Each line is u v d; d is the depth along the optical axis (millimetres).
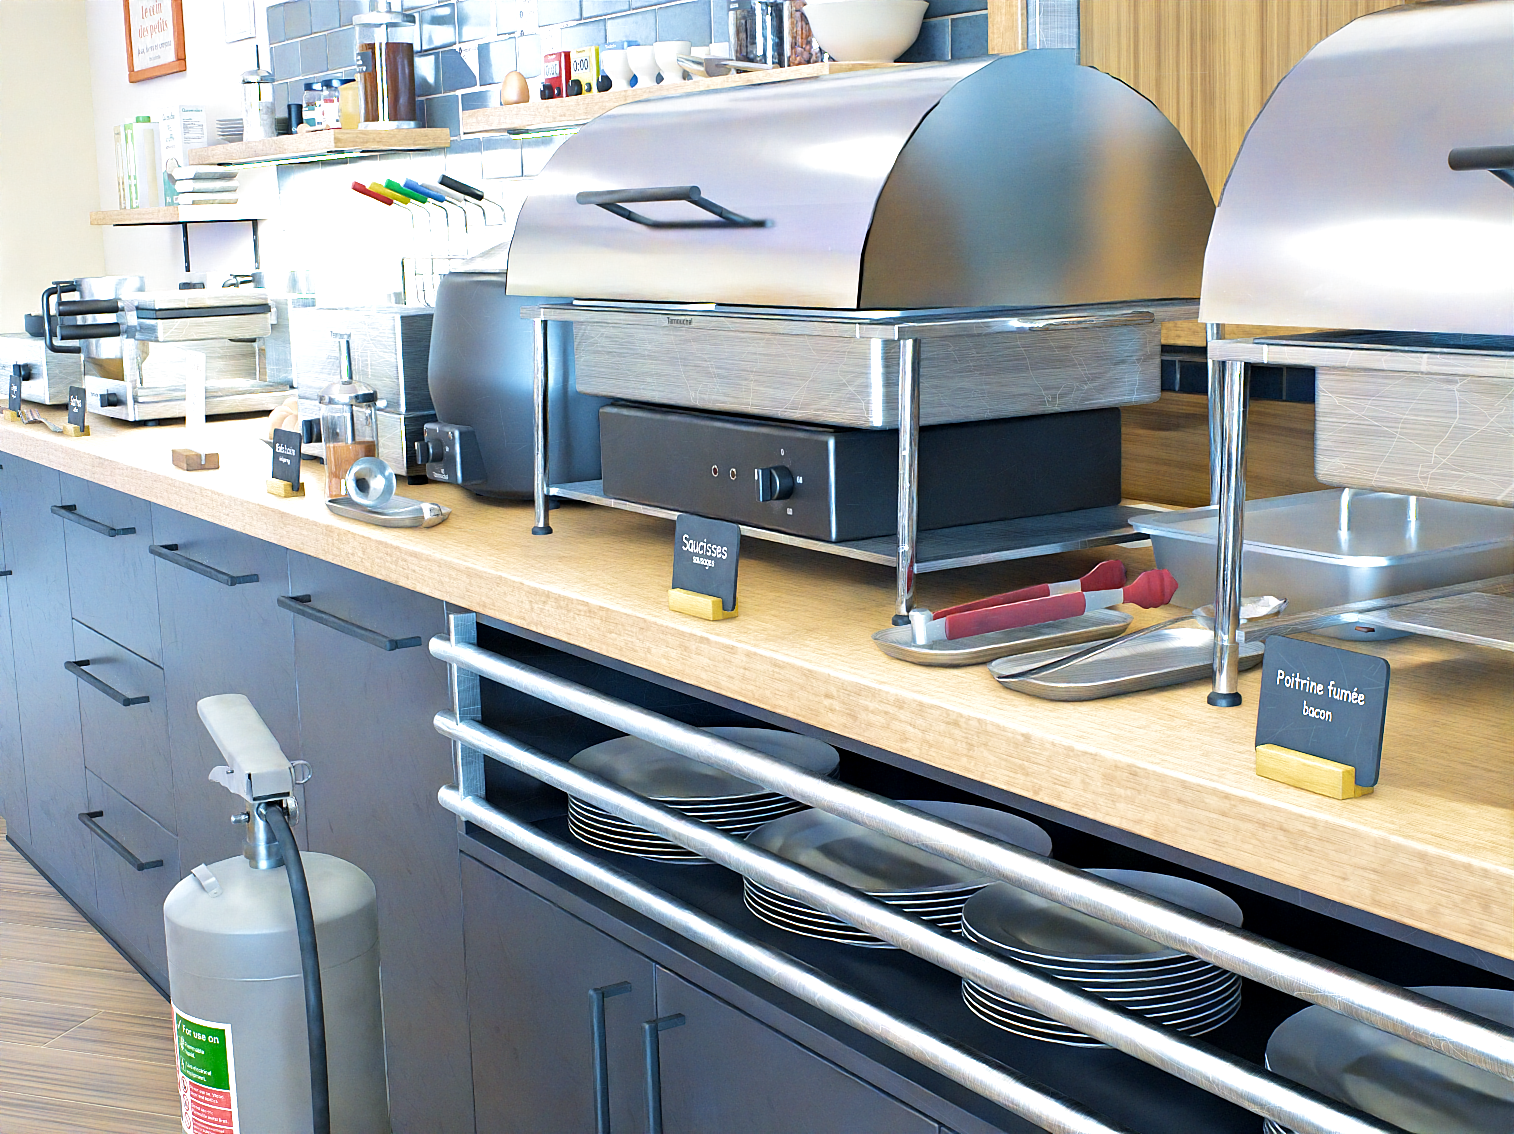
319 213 4188
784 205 1663
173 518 2816
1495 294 1083
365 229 4001
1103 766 1224
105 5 5293
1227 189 1257
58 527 3362
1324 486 2014
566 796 2153
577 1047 1932
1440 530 1603
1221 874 1182
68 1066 3070
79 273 5531
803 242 1629
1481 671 1396
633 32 3052
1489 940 999
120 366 3675
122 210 4678
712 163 1791
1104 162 1685
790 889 1518
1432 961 1668
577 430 2257
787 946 1751
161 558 2887
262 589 2537
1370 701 1103
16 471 3568
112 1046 3142
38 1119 2887
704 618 1657
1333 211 1183
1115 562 1612
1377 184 1161
